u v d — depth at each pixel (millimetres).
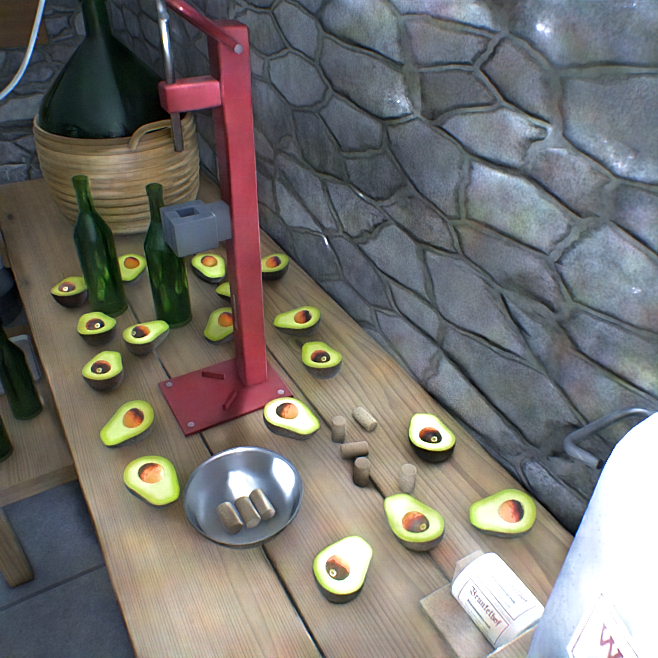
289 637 782
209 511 918
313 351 1180
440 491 969
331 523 918
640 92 633
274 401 1059
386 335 1240
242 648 770
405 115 983
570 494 899
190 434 1050
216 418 1076
